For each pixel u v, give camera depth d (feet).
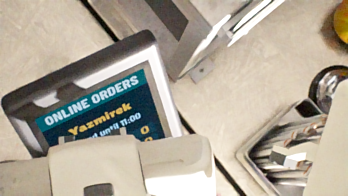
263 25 3.345
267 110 3.315
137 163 1.803
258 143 3.293
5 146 3.217
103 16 3.295
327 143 1.937
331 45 3.361
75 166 1.783
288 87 3.330
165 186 2.040
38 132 2.429
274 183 3.284
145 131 2.667
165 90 2.552
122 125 2.586
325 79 3.268
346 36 3.223
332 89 3.206
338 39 3.366
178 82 3.295
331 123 1.941
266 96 3.319
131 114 2.562
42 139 2.463
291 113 3.315
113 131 2.363
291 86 3.332
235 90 3.311
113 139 1.810
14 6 3.269
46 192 2.050
